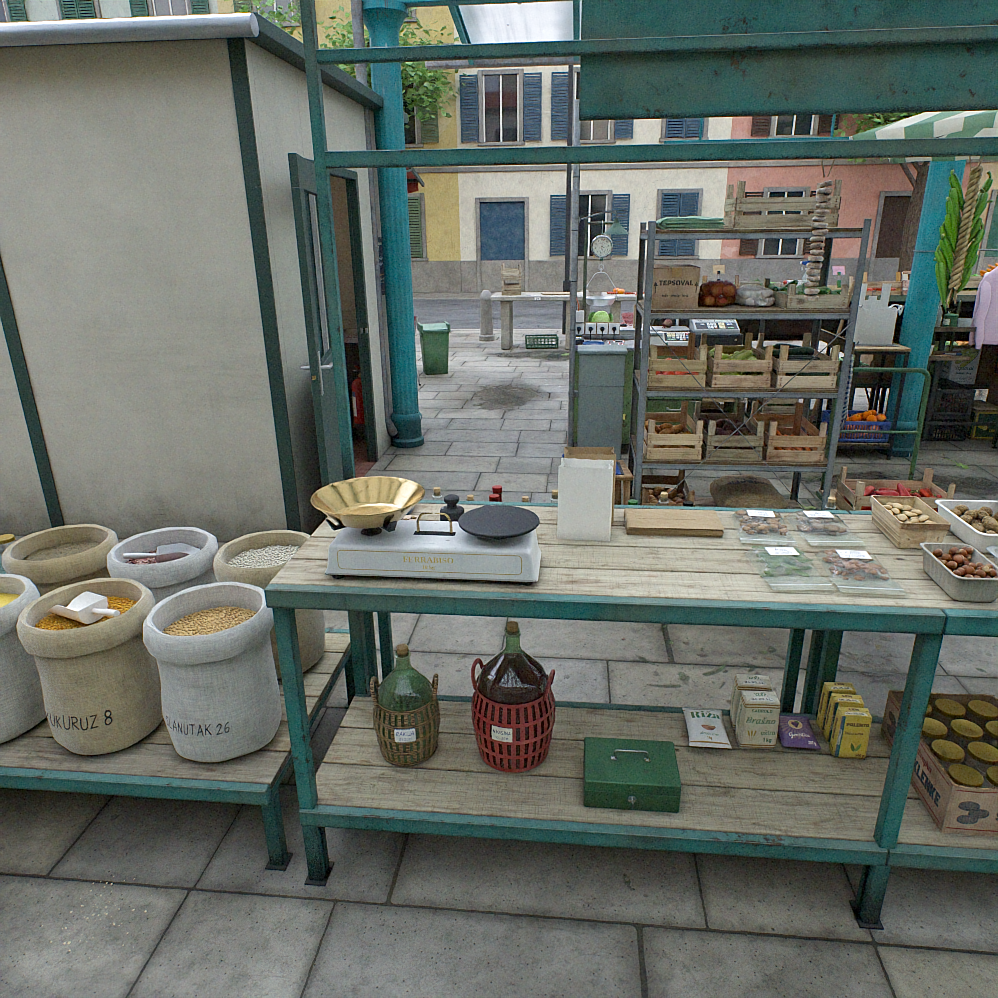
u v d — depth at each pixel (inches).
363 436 247.05
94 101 136.52
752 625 61.86
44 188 142.97
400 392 232.79
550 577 67.03
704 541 74.39
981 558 64.53
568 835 72.73
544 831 72.85
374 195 210.78
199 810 89.05
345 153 73.33
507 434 252.52
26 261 148.37
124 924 74.42
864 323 212.19
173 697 76.92
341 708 107.88
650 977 68.57
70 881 79.45
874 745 83.85
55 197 143.36
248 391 153.31
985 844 70.26
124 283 147.94
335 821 75.13
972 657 118.92
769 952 70.82
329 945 71.99
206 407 155.49
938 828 72.15
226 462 159.47
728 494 162.23
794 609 61.03
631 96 69.99
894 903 75.81
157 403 156.28
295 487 159.41
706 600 62.55
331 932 73.33
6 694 81.42
